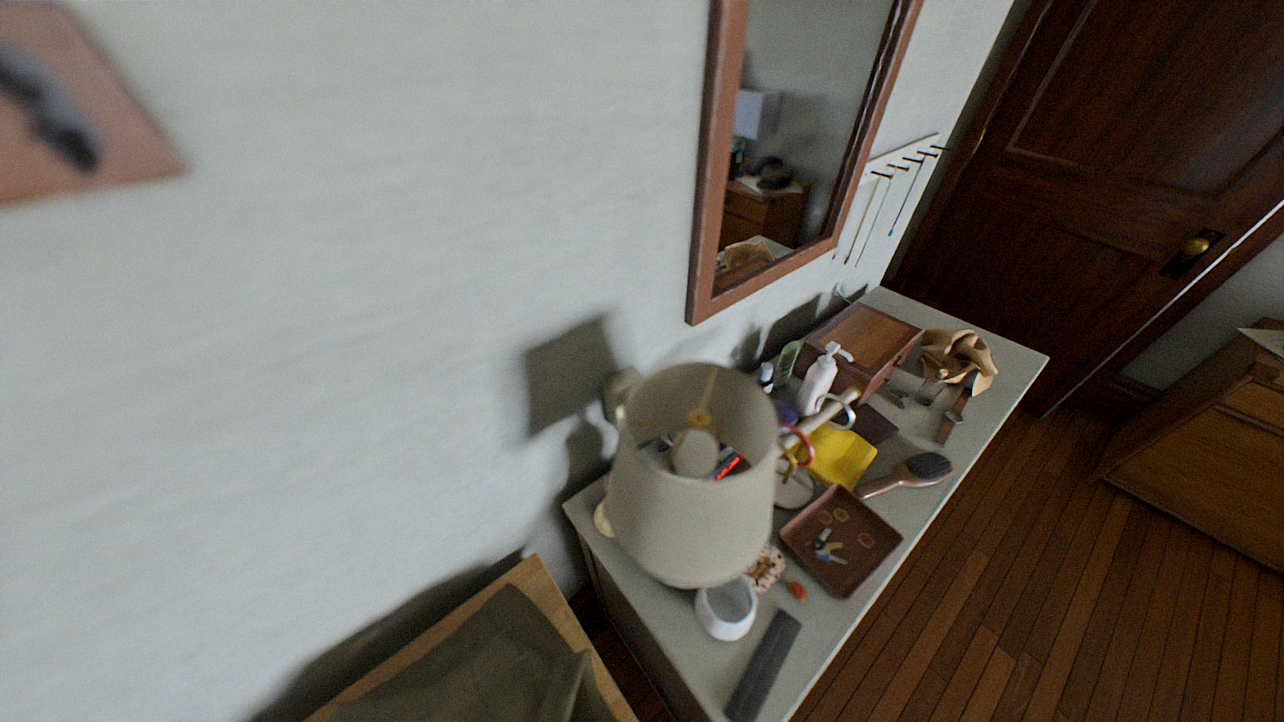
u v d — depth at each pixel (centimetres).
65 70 21.5
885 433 87.3
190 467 37.0
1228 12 119.1
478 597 75.5
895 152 91.5
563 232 48.8
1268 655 126.0
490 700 57.0
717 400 56.2
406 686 63.0
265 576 48.4
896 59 69.7
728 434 61.7
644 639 87.5
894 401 95.8
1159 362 169.4
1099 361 167.7
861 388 89.0
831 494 77.5
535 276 49.6
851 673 125.1
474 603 74.7
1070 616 135.0
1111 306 159.6
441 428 53.2
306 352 38.0
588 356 64.2
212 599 45.6
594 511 77.1
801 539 71.9
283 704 63.1
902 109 85.5
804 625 62.5
